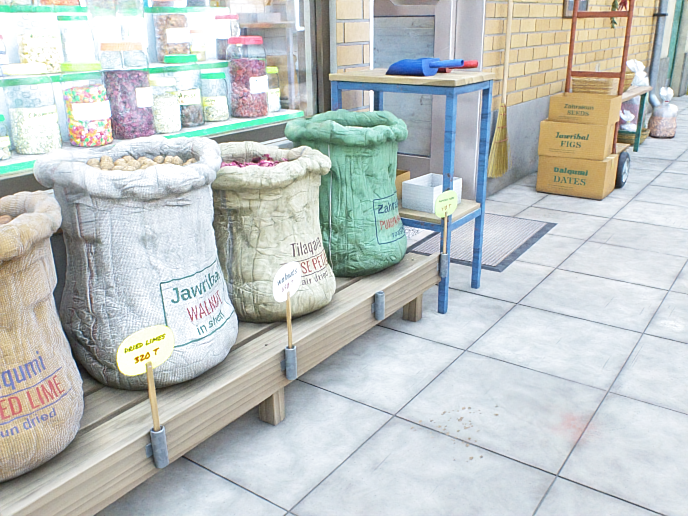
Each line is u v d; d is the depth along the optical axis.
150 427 1.174
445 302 2.118
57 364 1.077
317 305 1.618
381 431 1.530
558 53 4.021
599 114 3.308
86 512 1.085
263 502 1.308
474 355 1.866
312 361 1.553
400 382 1.733
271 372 1.429
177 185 1.186
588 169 3.406
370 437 1.512
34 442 1.024
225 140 1.897
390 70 2.026
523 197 3.500
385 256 1.866
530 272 2.468
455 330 2.018
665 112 5.086
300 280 1.574
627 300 2.218
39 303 1.059
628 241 2.799
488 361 1.833
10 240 0.946
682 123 5.843
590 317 2.095
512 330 2.014
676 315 2.101
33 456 1.037
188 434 1.251
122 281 1.230
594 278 2.409
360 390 1.698
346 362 1.838
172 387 1.340
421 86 1.936
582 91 3.936
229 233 1.564
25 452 1.022
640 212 3.207
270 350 1.444
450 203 1.970
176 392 1.322
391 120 1.906
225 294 1.433
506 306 2.184
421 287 1.959
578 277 2.420
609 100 3.261
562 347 1.909
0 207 1.162
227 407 1.330
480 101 3.216
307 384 1.728
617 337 1.964
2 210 1.161
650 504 1.289
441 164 3.372
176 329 1.276
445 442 1.487
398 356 1.867
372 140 1.740
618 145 4.489
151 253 1.240
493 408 1.612
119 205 1.186
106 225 1.198
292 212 1.531
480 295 2.278
